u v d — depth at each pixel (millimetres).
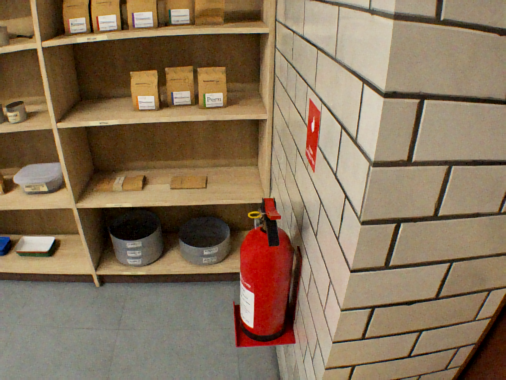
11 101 1470
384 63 386
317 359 726
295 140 921
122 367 1301
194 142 1639
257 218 838
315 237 744
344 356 647
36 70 1414
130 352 1364
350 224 529
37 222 1805
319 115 678
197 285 1700
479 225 506
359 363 665
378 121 416
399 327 615
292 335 988
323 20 610
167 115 1290
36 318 1476
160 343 1410
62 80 1298
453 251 528
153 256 1666
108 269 1637
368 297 564
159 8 1338
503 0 339
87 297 1609
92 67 1434
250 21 1324
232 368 1316
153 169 1689
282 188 1154
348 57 502
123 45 1400
